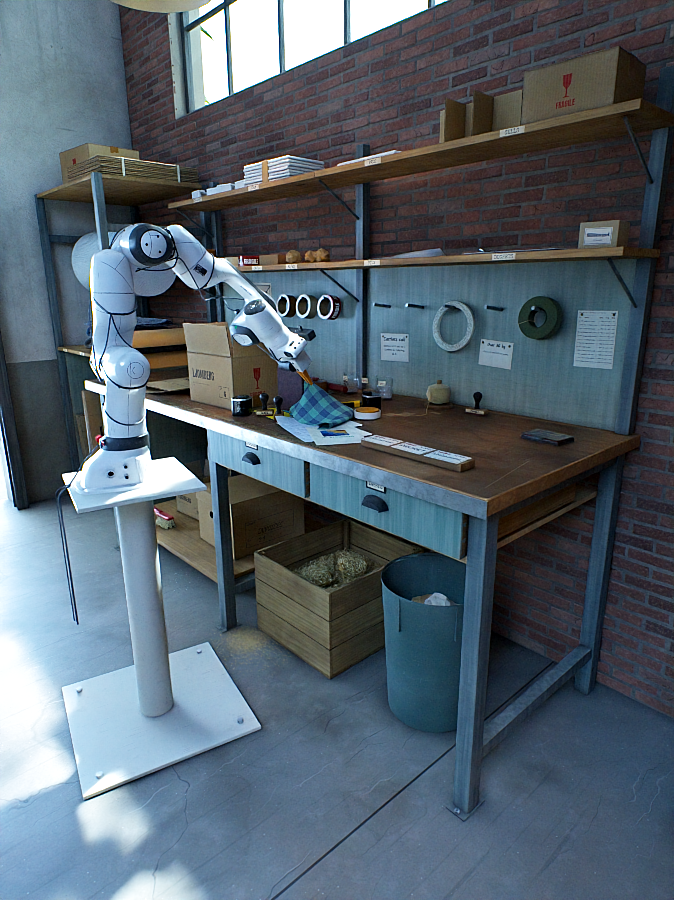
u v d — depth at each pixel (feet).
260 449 6.188
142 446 5.409
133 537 5.579
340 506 5.380
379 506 4.909
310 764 5.563
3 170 10.891
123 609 8.266
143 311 13.001
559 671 5.930
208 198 8.847
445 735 5.901
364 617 6.945
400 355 7.718
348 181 7.374
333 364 8.731
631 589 6.151
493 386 6.760
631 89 4.778
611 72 4.558
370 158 6.436
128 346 5.354
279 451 5.748
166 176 9.909
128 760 5.578
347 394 7.922
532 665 6.963
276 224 9.313
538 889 4.396
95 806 5.139
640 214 5.416
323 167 7.905
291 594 7.003
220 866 4.596
